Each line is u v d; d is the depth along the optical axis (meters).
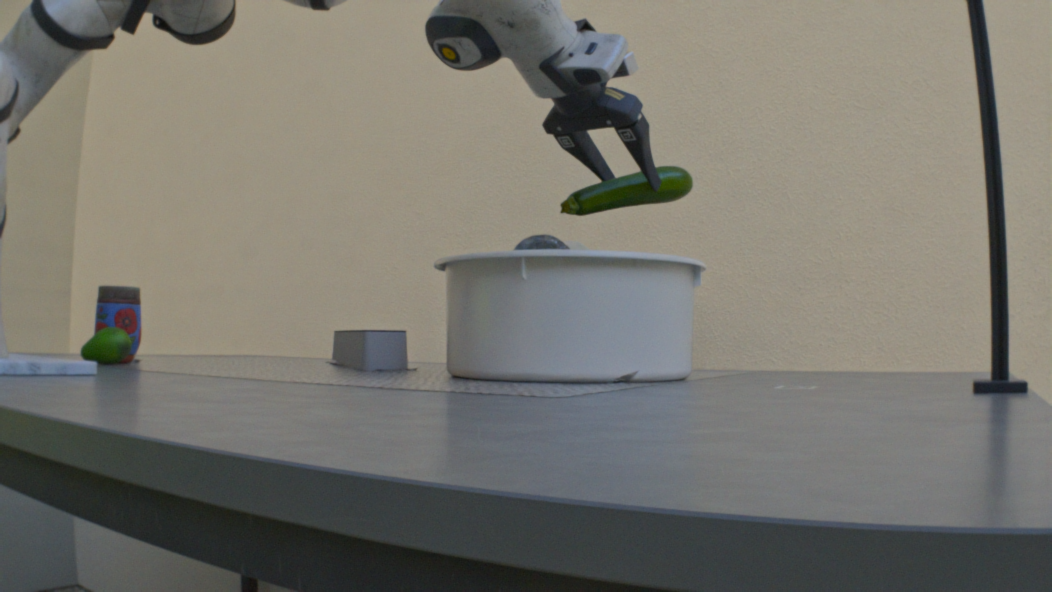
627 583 0.271
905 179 1.468
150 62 2.641
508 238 1.878
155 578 2.457
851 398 0.766
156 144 2.574
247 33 2.385
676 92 1.704
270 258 2.252
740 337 1.605
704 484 0.312
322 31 2.222
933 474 0.316
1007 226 1.370
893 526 0.231
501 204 1.893
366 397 0.751
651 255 1.050
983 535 0.216
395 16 2.094
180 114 2.519
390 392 0.828
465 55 0.950
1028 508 0.236
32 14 0.893
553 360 1.037
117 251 2.646
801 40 1.579
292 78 2.265
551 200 1.831
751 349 1.593
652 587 0.267
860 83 1.518
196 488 0.381
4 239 2.537
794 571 0.243
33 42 0.903
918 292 1.444
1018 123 1.366
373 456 0.377
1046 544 0.206
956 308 1.408
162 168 2.544
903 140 1.473
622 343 1.047
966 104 1.416
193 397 0.677
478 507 0.300
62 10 0.904
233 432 0.446
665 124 1.711
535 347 1.043
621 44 0.929
